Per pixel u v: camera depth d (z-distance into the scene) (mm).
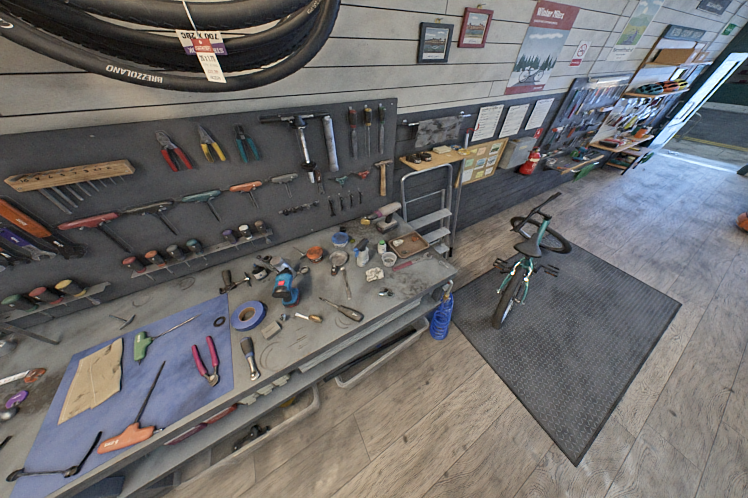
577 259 2071
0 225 644
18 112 558
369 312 913
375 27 844
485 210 2408
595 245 2228
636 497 968
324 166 1066
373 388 1270
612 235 2352
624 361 1391
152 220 833
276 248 1198
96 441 601
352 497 961
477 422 1158
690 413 1196
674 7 1876
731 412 1201
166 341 813
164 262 918
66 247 737
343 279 1042
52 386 704
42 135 586
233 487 979
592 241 2275
